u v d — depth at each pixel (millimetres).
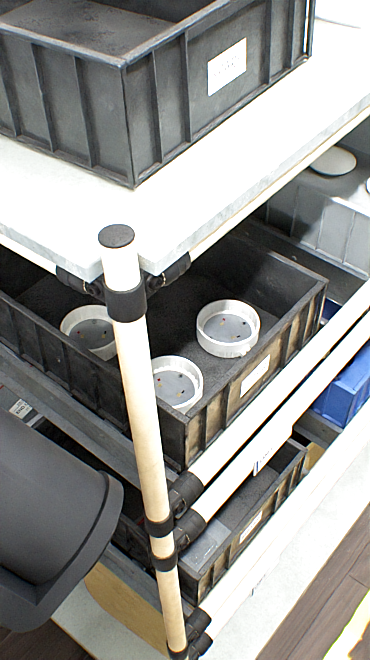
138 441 711
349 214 1075
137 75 579
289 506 1259
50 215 619
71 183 652
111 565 1263
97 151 640
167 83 615
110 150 627
